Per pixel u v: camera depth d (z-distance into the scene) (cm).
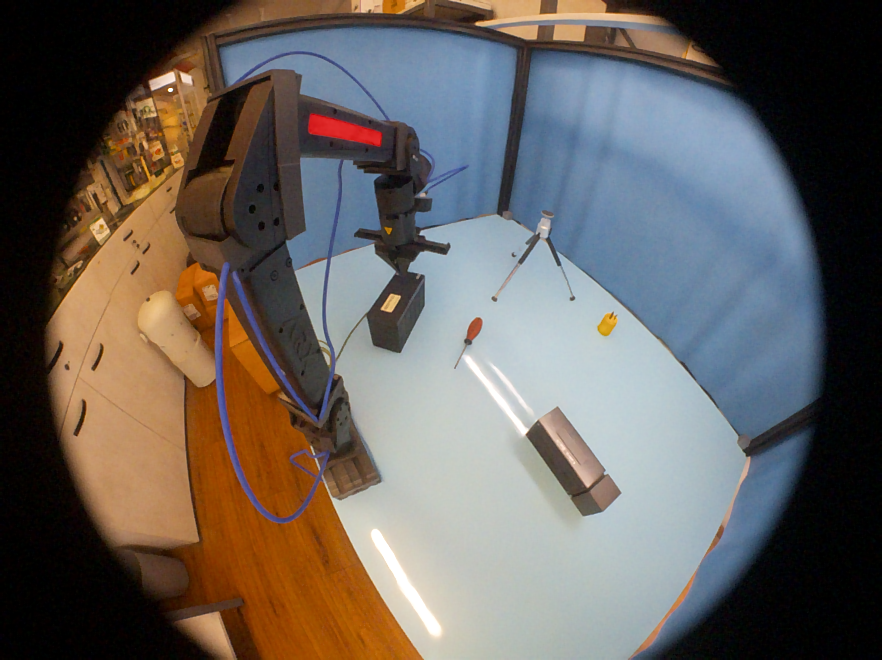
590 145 57.6
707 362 49.9
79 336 48.3
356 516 37.2
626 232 61.1
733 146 25.9
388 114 56.7
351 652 57.8
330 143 18.9
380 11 105.6
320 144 17.5
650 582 26.3
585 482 34.8
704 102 26.0
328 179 63.2
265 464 108.4
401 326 53.8
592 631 22.8
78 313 49.0
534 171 80.6
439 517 37.9
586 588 28.2
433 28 40.5
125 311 82.6
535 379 54.8
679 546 29.3
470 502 39.5
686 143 35.0
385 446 45.4
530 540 34.9
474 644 23.7
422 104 58.9
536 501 39.2
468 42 47.8
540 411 50.2
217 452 107.7
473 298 69.4
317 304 66.9
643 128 42.1
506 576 31.2
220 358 12.3
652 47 43.6
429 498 39.9
